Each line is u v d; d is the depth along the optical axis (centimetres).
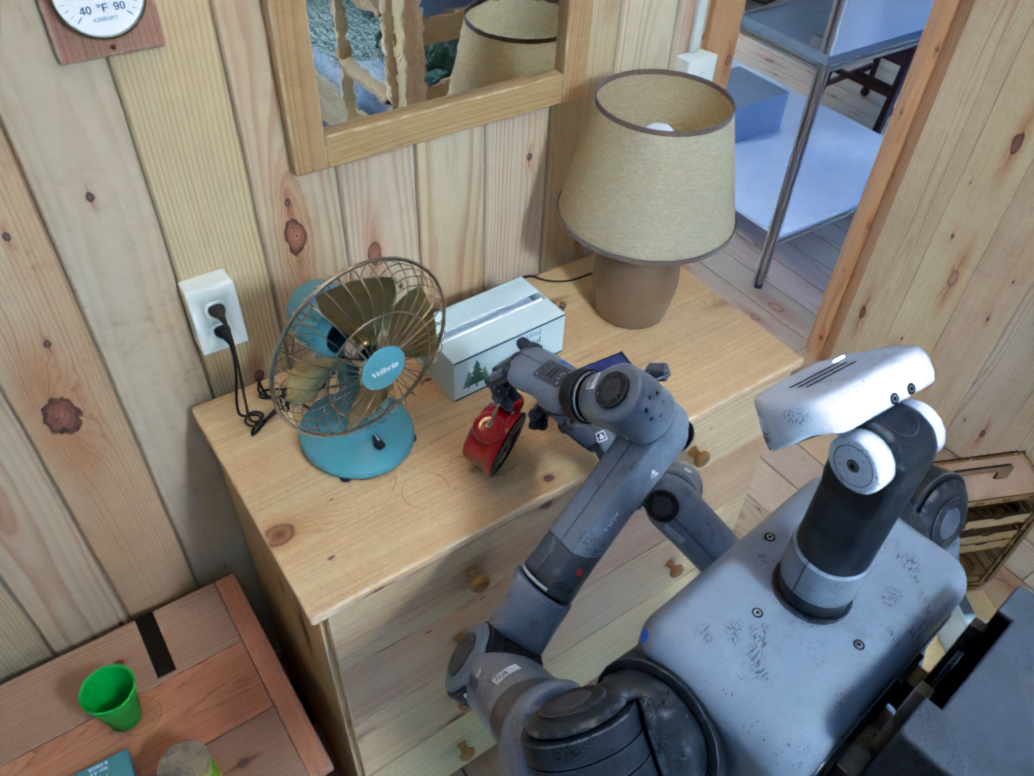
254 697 141.6
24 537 131.3
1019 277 214.4
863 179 326.5
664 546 162.6
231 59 105.1
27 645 145.6
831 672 65.4
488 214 146.9
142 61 99.2
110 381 123.5
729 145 124.9
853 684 65.1
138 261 114.3
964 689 59.0
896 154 228.8
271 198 120.2
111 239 110.2
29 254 105.3
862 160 337.5
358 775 149.3
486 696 81.9
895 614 69.4
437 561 116.1
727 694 64.2
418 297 113.9
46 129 97.7
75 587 143.9
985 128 204.4
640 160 121.4
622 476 92.5
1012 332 222.4
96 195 105.6
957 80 204.3
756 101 336.2
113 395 124.9
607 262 142.2
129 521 141.8
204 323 121.6
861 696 65.1
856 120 413.5
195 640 148.6
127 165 105.6
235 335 126.1
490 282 157.9
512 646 92.3
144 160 106.4
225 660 146.1
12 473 123.0
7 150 96.7
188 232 115.9
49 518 131.8
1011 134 200.6
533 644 93.3
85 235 107.9
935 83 213.4
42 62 93.4
